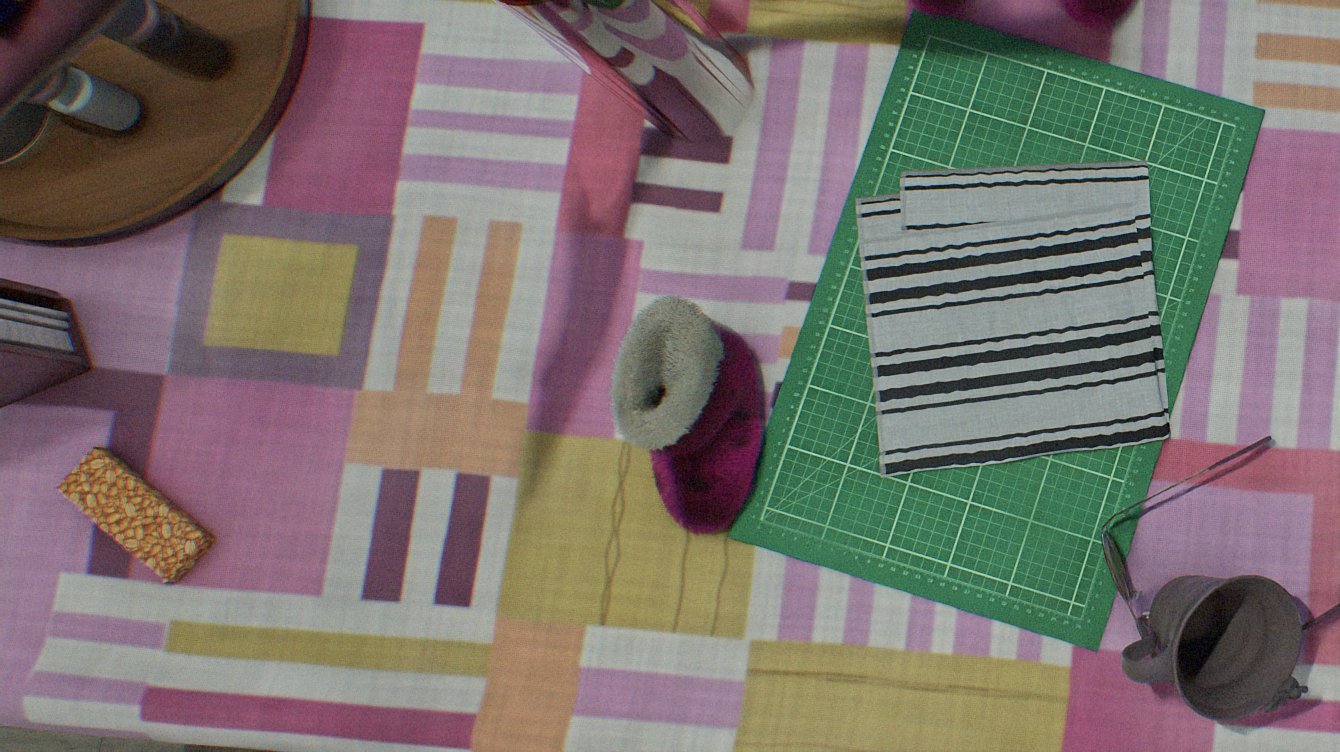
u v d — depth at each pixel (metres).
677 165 1.148
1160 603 1.050
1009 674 1.090
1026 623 1.093
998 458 1.104
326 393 1.120
